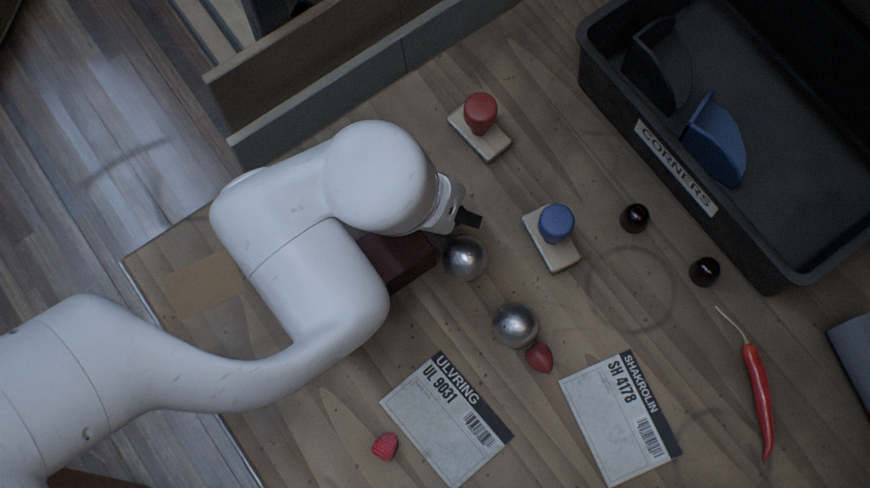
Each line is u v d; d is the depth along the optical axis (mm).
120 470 1785
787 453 893
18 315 1877
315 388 920
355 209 653
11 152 1980
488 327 934
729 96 997
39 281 1897
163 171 1961
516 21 1033
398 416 909
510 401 913
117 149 1977
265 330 938
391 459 899
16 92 2021
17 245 1920
